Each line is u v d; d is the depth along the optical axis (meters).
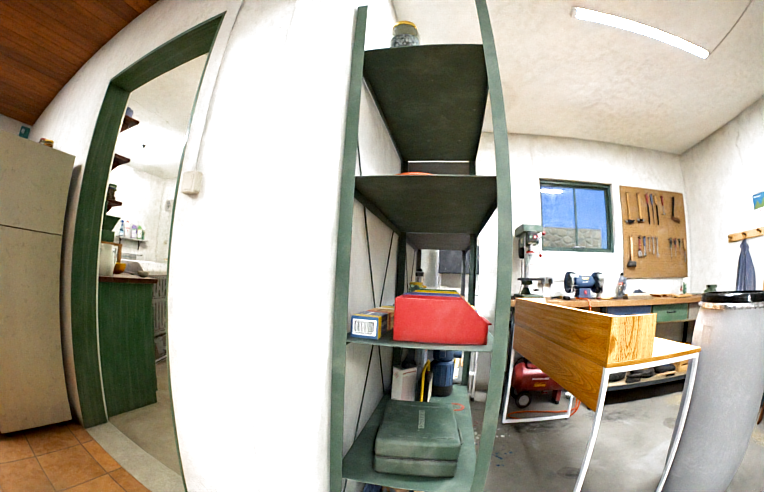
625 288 2.206
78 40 1.199
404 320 0.720
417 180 0.724
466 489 0.594
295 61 0.733
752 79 0.640
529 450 1.453
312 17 0.741
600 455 1.192
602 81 1.648
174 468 1.052
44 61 1.193
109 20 1.168
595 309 2.084
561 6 1.143
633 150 2.416
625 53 1.279
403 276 1.566
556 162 2.663
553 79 1.820
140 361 1.587
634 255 2.327
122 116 1.343
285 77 0.734
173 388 0.806
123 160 1.595
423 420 0.810
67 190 1.093
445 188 0.770
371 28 0.972
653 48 1.108
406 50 0.748
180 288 0.822
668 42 0.972
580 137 2.576
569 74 1.706
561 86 1.873
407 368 1.110
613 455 1.144
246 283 0.756
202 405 0.767
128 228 3.989
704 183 1.806
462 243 1.912
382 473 0.685
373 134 1.040
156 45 1.067
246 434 0.720
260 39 0.852
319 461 0.622
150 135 2.980
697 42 0.819
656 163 2.319
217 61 0.897
